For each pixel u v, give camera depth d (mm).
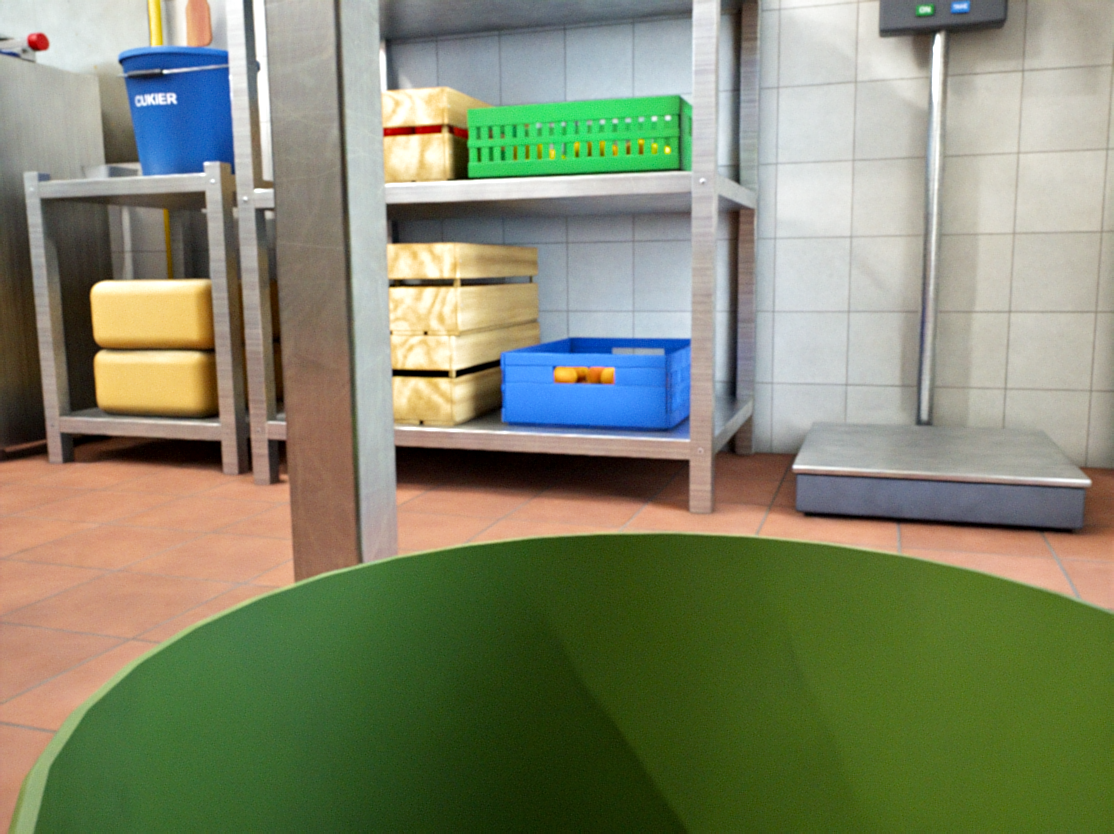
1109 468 1907
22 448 2277
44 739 851
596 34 2097
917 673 324
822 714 345
